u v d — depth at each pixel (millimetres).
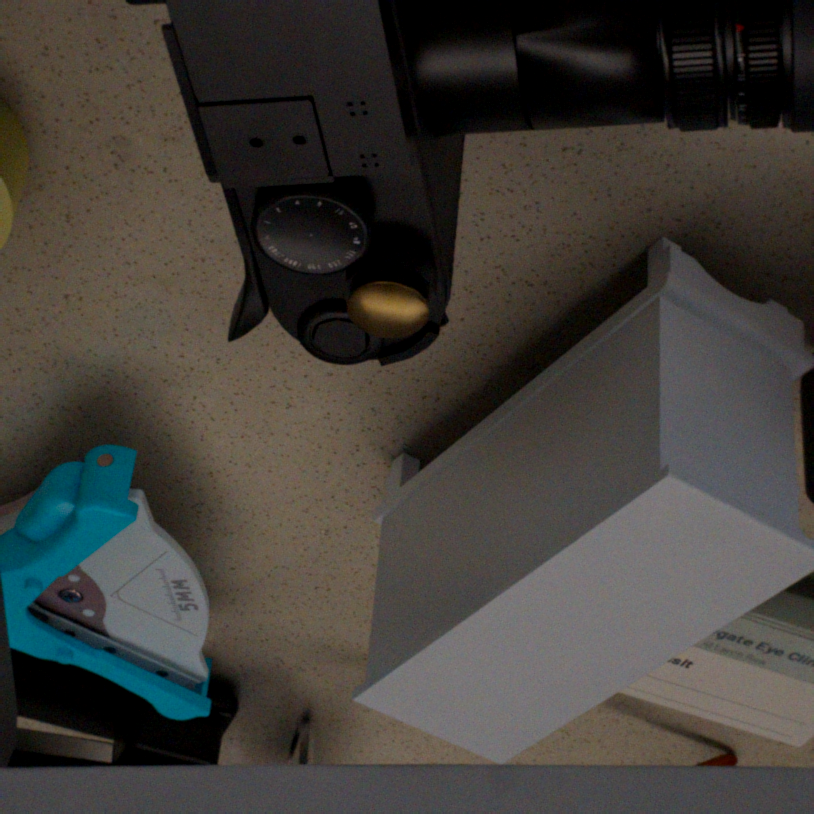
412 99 360
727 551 452
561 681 498
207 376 538
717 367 471
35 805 112
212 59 343
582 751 666
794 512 460
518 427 503
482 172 474
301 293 394
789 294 496
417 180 369
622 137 462
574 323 511
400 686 506
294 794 112
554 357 521
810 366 487
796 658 585
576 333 513
